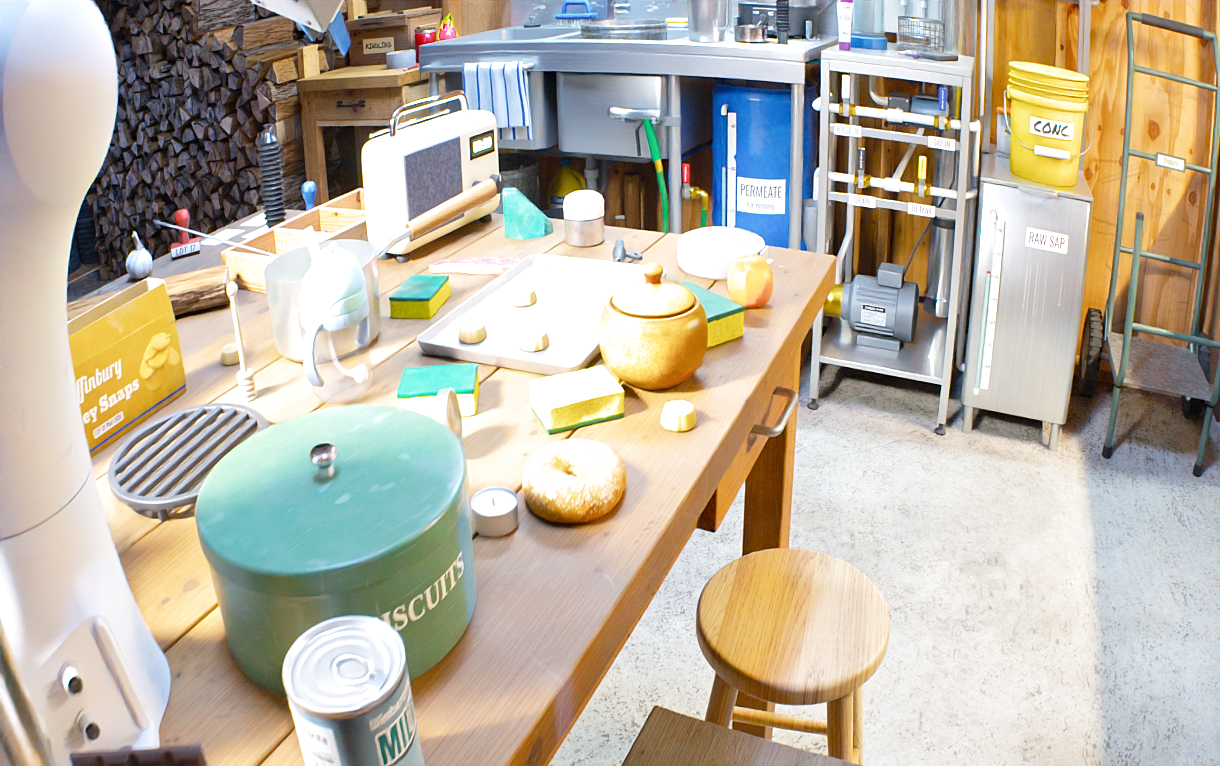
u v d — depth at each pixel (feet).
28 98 0.991
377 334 3.293
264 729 1.582
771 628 3.516
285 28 10.747
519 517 2.259
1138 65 7.861
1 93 0.958
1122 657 5.140
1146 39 7.719
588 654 1.838
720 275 3.758
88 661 1.376
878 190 9.793
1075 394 8.636
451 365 2.881
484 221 4.679
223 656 1.761
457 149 4.270
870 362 8.233
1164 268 8.374
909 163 9.521
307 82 9.981
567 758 4.890
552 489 2.209
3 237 1.077
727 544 6.701
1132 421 8.040
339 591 1.571
